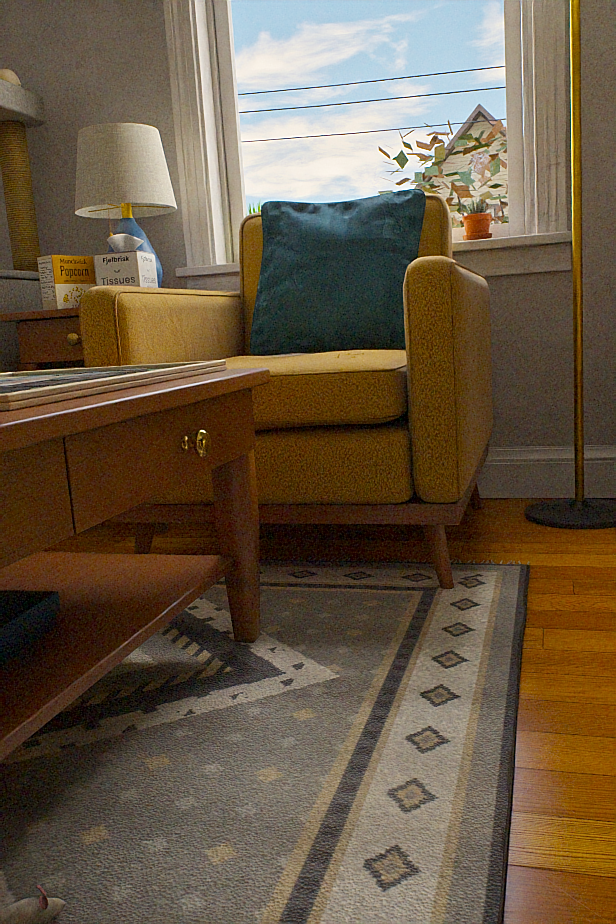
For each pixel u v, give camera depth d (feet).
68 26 7.549
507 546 5.679
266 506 4.937
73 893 2.375
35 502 2.334
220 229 7.660
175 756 3.108
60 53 7.620
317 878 2.367
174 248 7.651
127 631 3.159
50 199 7.928
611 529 5.930
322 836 2.560
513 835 2.541
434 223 6.365
